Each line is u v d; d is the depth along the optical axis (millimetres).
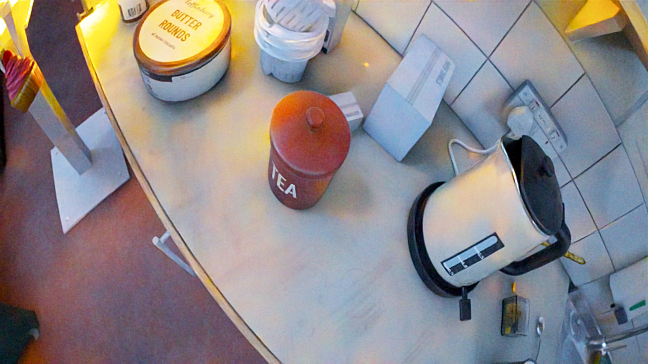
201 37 374
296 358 319
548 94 402
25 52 154
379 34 632
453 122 581
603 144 343
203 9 398
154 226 1097
